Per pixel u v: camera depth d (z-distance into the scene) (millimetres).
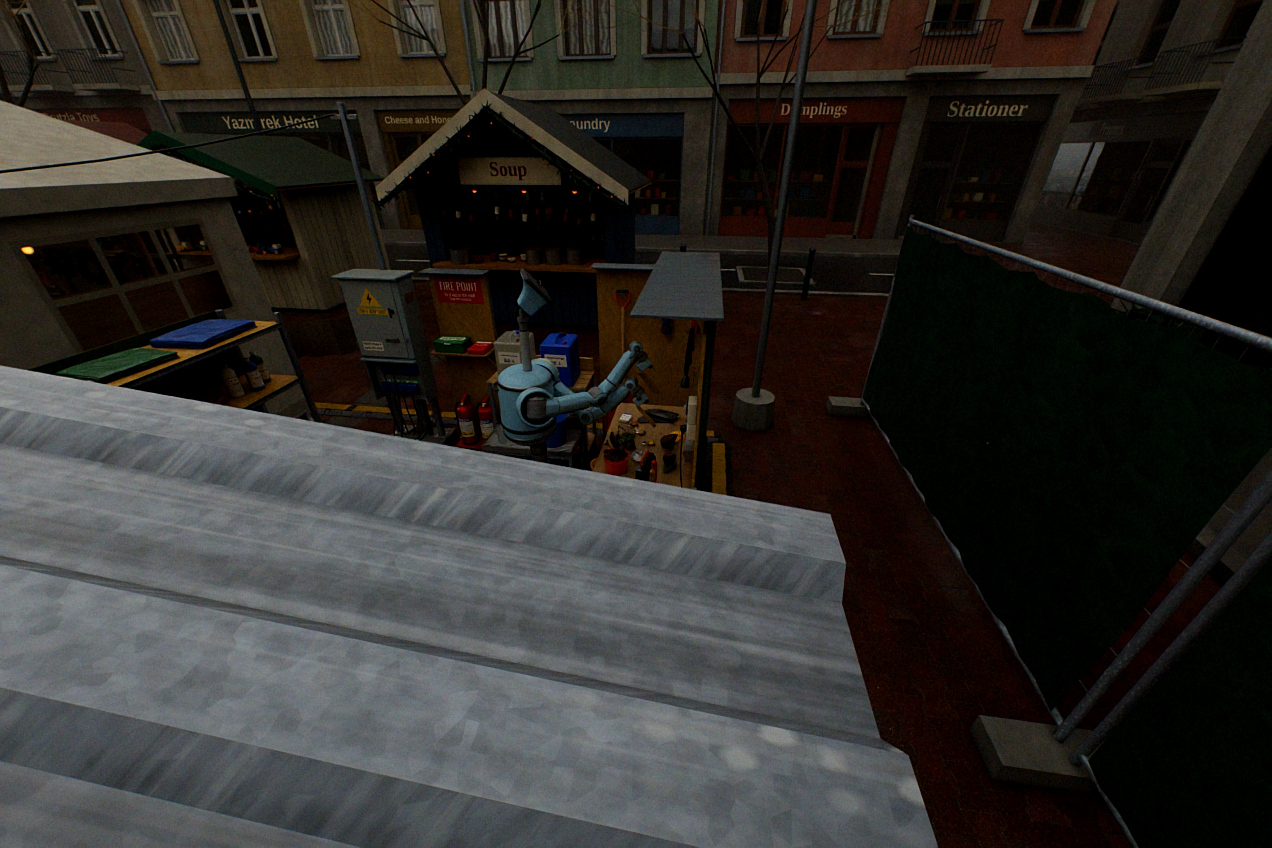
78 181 3044
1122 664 1893
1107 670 1948
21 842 160
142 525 279
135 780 175
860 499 3911
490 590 268
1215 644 1548
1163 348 1792
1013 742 2177
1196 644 1615
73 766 177
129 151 3799
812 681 242
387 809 170
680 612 269
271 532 286
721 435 4797
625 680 232
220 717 182
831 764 192
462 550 290
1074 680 2081
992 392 2844
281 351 4608
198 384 2834
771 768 189
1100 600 1973
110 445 322
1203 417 1642
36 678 187
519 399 2509
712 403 5410
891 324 4346
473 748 183
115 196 3195
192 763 175
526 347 2611
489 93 5824
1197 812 1576
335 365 6384
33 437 325
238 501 304
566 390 2947
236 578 256
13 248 2777
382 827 170
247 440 329
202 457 319
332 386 5809
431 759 178
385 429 4905
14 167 2956
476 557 287
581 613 262
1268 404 1457
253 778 174
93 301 3271
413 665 208
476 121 5938
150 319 3617
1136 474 1844
